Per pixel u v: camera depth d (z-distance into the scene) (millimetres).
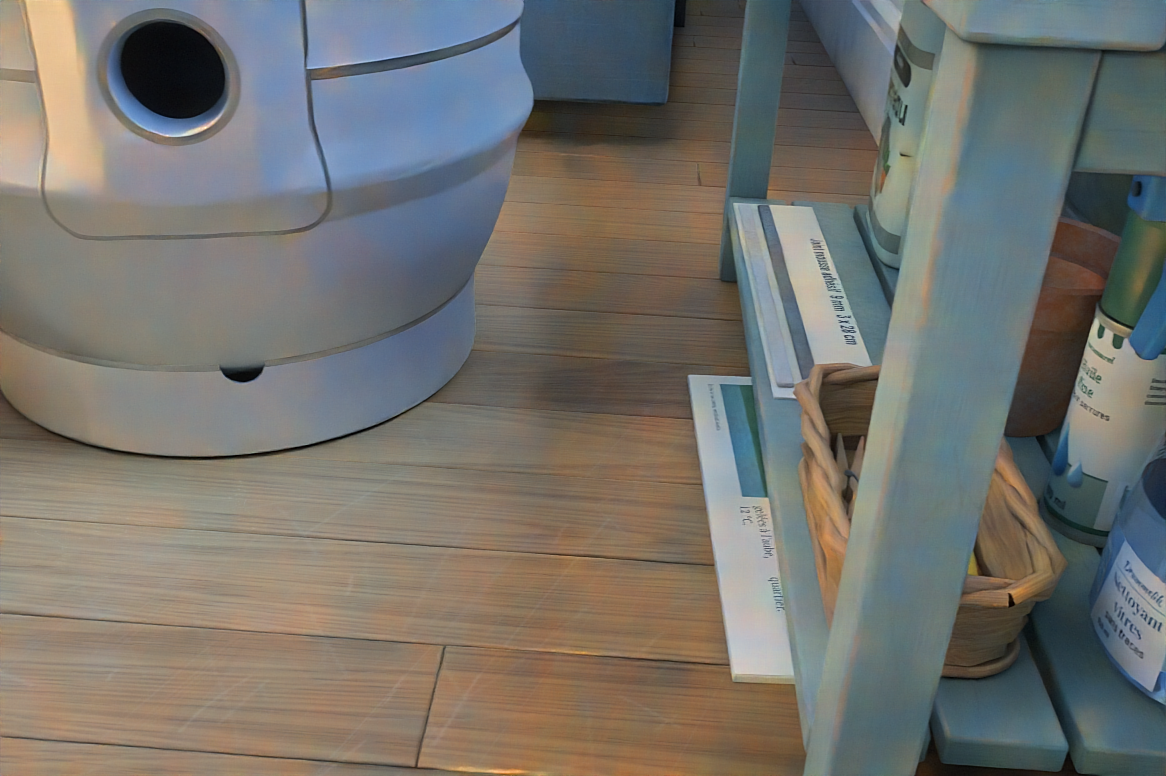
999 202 280
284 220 583
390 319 679
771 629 559
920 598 341
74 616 556
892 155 762
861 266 783
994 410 308
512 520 638
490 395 758
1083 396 494
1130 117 272
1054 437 594
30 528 614
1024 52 263
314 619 560
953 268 289
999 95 268
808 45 1703
